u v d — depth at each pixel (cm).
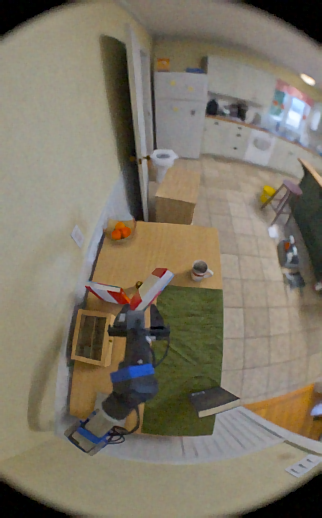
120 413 21.5
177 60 150.4
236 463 25.0
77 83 40.0
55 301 59.7
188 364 65.4
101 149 83.7
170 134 242.4
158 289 44.6
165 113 207.5
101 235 103.4
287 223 195.8
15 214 36.0
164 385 60.9
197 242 97.6
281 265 170.1
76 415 50.9
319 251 152.5
